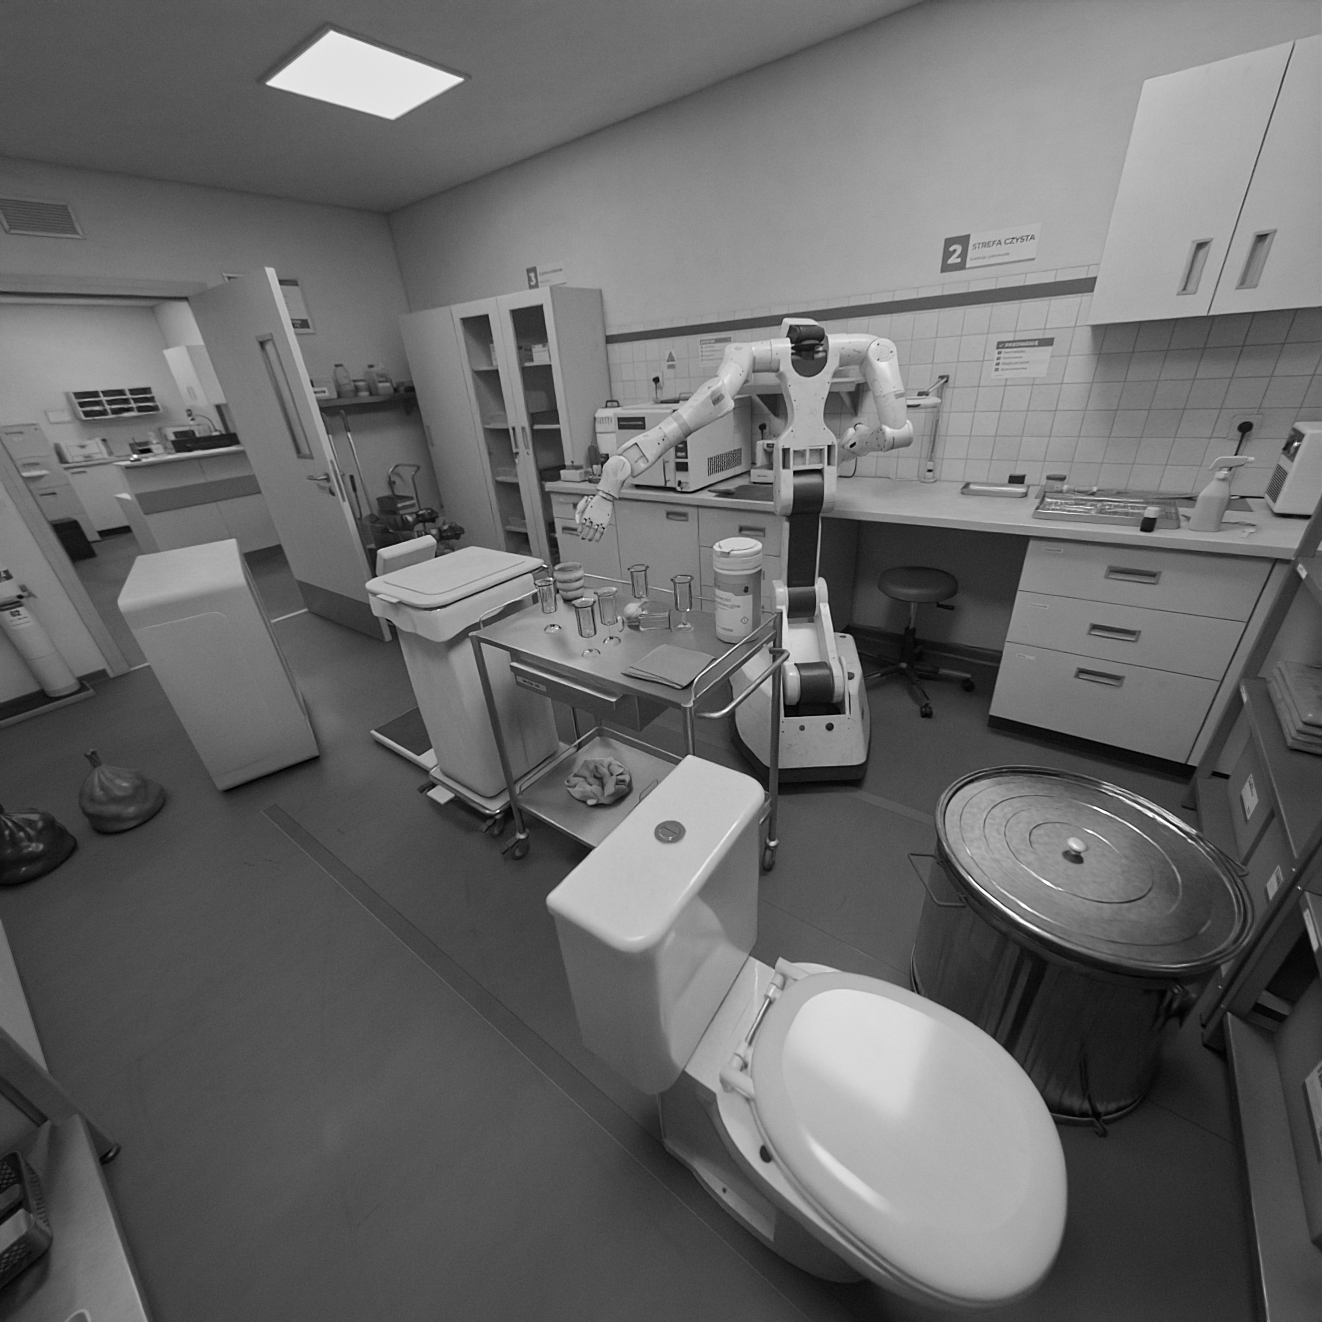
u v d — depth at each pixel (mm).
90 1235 999
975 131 2122
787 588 2175
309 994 1557
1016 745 2294
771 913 1683
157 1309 1037
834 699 2041
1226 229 1651
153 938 1755
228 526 5405
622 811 1771
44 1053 1464
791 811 2052
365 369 4231
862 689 2167
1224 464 1685
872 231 2436
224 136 2704
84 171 2937
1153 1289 975
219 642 2156
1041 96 1988
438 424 4085
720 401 1672
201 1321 1020
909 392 2591
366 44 2043
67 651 3280
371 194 3687
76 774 2570
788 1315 978
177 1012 1538
